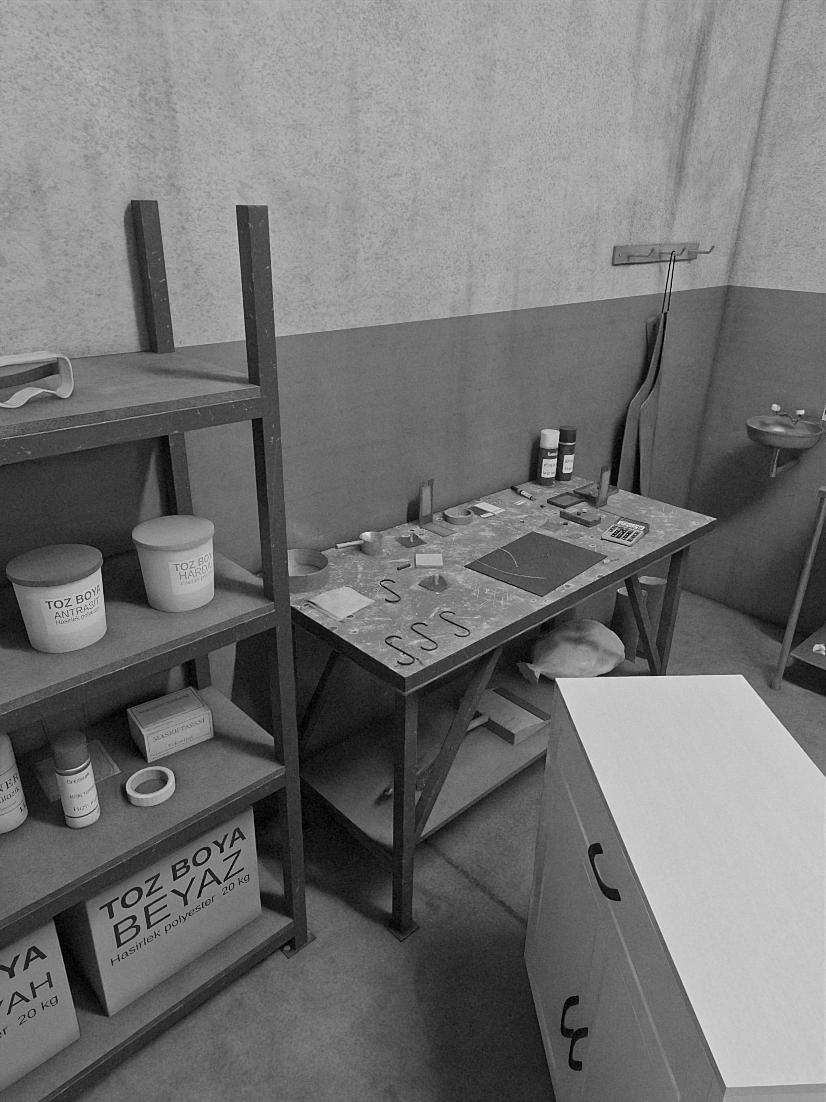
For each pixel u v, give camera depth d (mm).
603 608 3573
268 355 1380
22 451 1145
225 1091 1708
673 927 1048
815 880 1128
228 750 1803
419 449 2376
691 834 1202
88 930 1629
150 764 1755
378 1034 1827
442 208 2131
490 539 2322
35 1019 1589
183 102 1574
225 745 1820
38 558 1395
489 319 2406
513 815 2480
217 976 1832
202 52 1569
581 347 2791
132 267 1606
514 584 2040
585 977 1401
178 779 1711
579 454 3011
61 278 1520
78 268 1535
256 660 2191
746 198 3245
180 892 1755
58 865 1489
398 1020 1859
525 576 2081
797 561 3504
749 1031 922
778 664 3122
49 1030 1623
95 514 1721
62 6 1384
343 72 1796
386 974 1966
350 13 1763
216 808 1653
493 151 2194
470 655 1781
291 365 1953
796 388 3303
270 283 1337
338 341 2030
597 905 1322
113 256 1573
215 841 1779
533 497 2623
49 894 1431
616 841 1218
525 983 1953
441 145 2060
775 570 3591
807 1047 907
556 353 2700
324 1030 1833
